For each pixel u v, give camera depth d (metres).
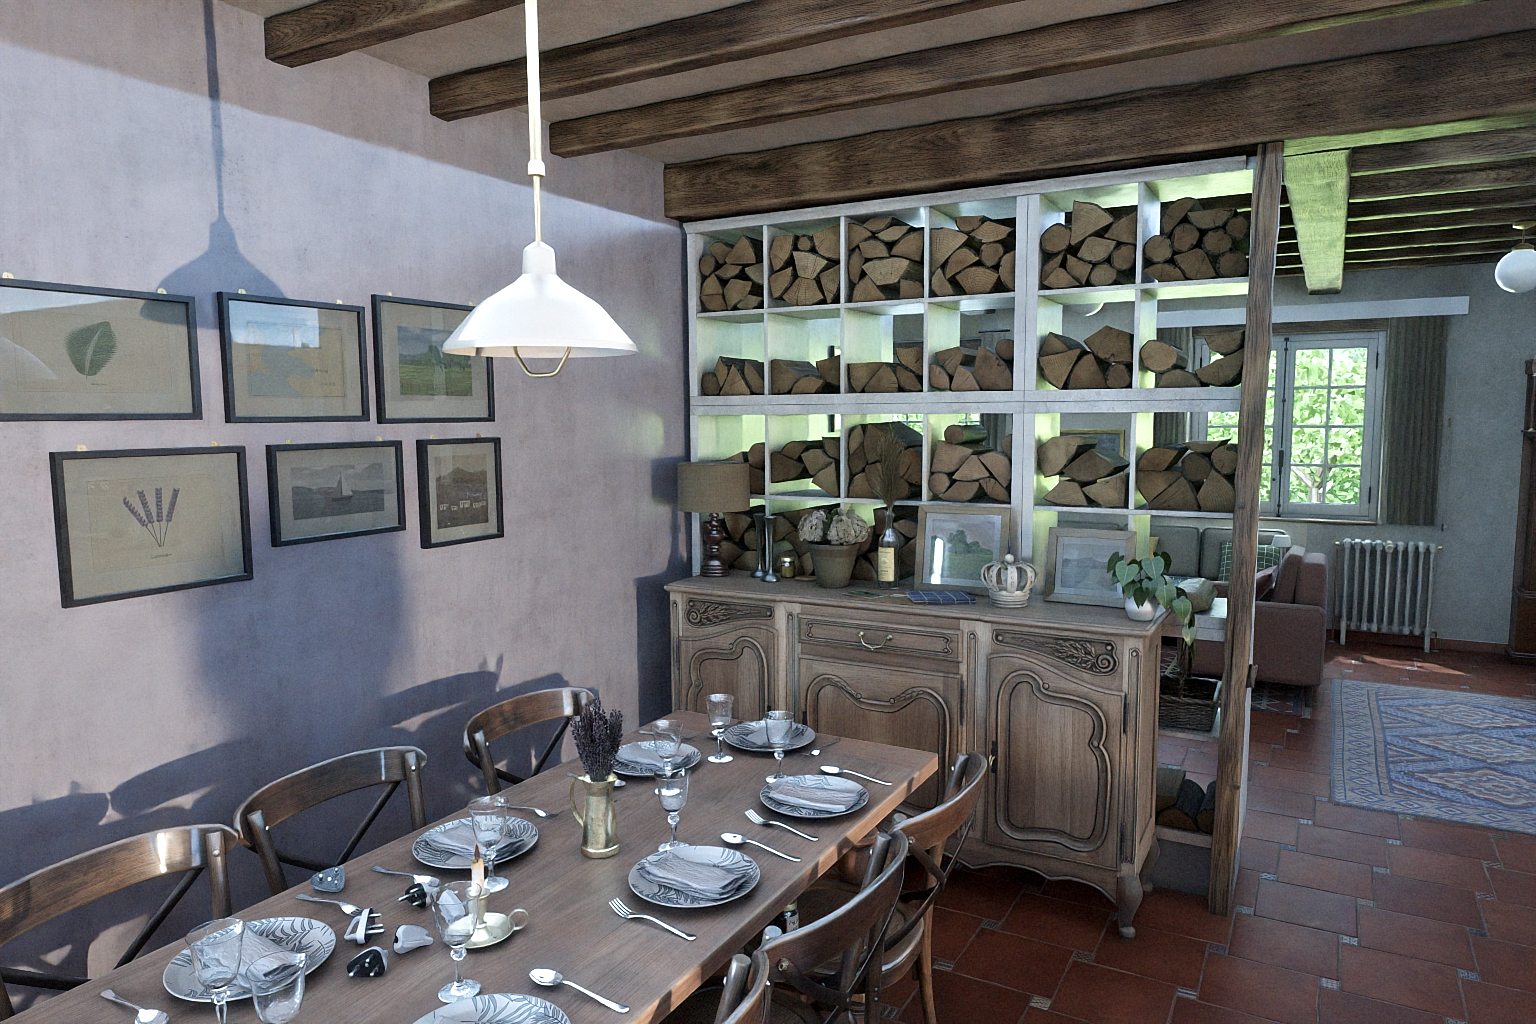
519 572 3.602
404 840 2.274
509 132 3.462
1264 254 3.173
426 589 3.232
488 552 3.464
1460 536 7.071
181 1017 1.610
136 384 2.414
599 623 4.014
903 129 3.720
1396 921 3.383
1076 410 3.606
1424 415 7.047
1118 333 3.526
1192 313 7.665
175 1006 1.640
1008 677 3.359
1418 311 6.954
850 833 2.307
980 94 3.357
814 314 4.280
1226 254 3.343
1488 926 3.345
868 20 2.421
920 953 2.570
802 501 4.553
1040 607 3.489
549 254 1.947
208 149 2.549
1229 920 3.397
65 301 2.272
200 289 2.547
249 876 2.737
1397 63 2.951
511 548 3.561
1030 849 3.383
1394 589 7.299
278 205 2.723
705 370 4.450
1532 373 6.567
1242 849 3.945
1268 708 5.781
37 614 2.257
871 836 2.715
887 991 2.996
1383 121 2.982
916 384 3.911
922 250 3.866
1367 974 3.067
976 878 3.716
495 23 2.717
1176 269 3.418
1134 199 3.710
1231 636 3.331
